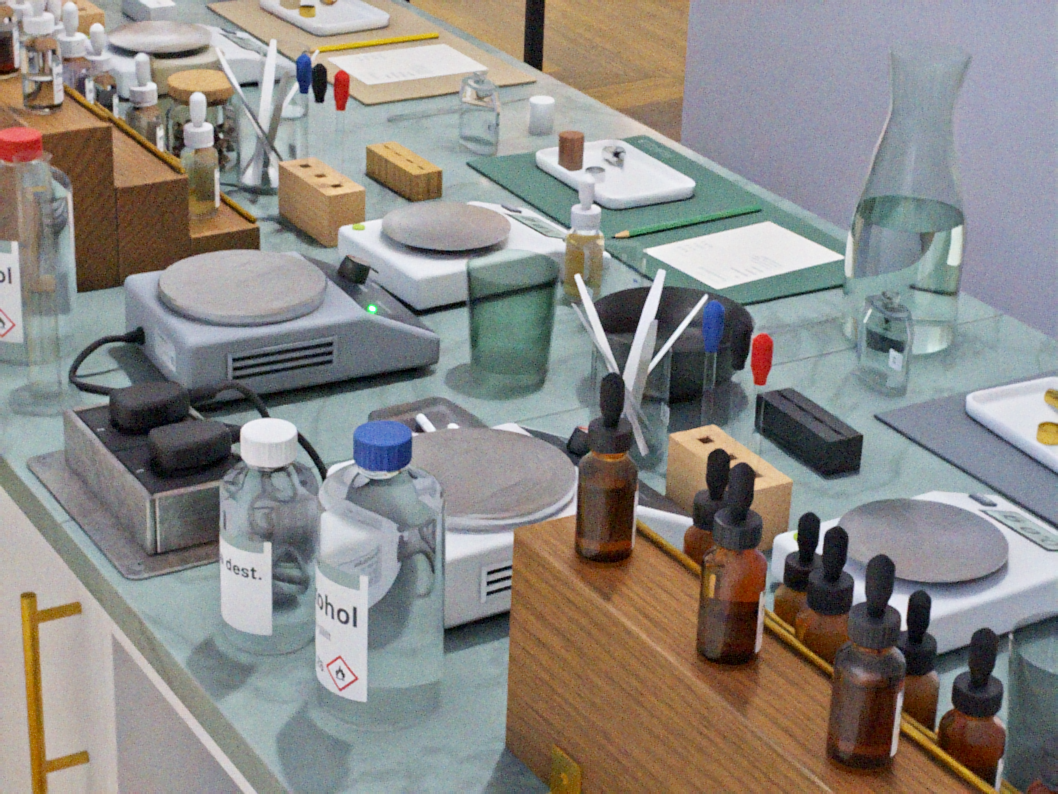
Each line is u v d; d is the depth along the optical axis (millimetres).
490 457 1560
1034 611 1514
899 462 1741
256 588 1436
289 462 1422
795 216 2201
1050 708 1437
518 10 6256
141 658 1605
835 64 4145
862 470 1726
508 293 2013
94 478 1630
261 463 1415
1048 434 1755
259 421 1435
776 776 1128
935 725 1294
